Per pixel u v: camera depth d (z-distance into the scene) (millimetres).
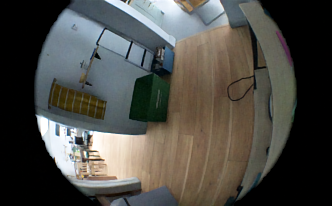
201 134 1030
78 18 888
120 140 2070
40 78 576
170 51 1574
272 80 117
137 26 1300
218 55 1123
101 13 1000
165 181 1103
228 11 842
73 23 847
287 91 92
